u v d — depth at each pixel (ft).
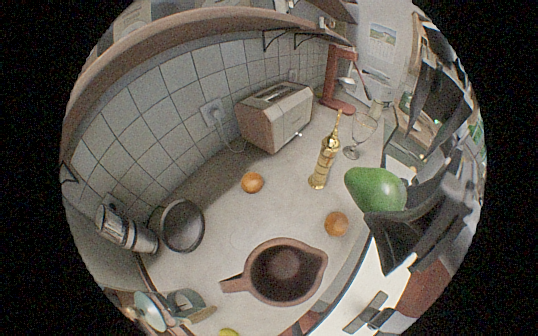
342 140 1.708
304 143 1.700
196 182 1.407
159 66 0.600
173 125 1.024
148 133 0.829
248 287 0.383
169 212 1.085
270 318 0.519
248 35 1.090
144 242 0.687
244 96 1.572
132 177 0.799
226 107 1.454
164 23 0.174
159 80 0.680
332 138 0.844
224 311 0.542
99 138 0.361
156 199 1.141
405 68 1.798
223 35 0.891
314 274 0.415
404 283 0.494
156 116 0.829
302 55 1.946
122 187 0.703
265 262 0.846
